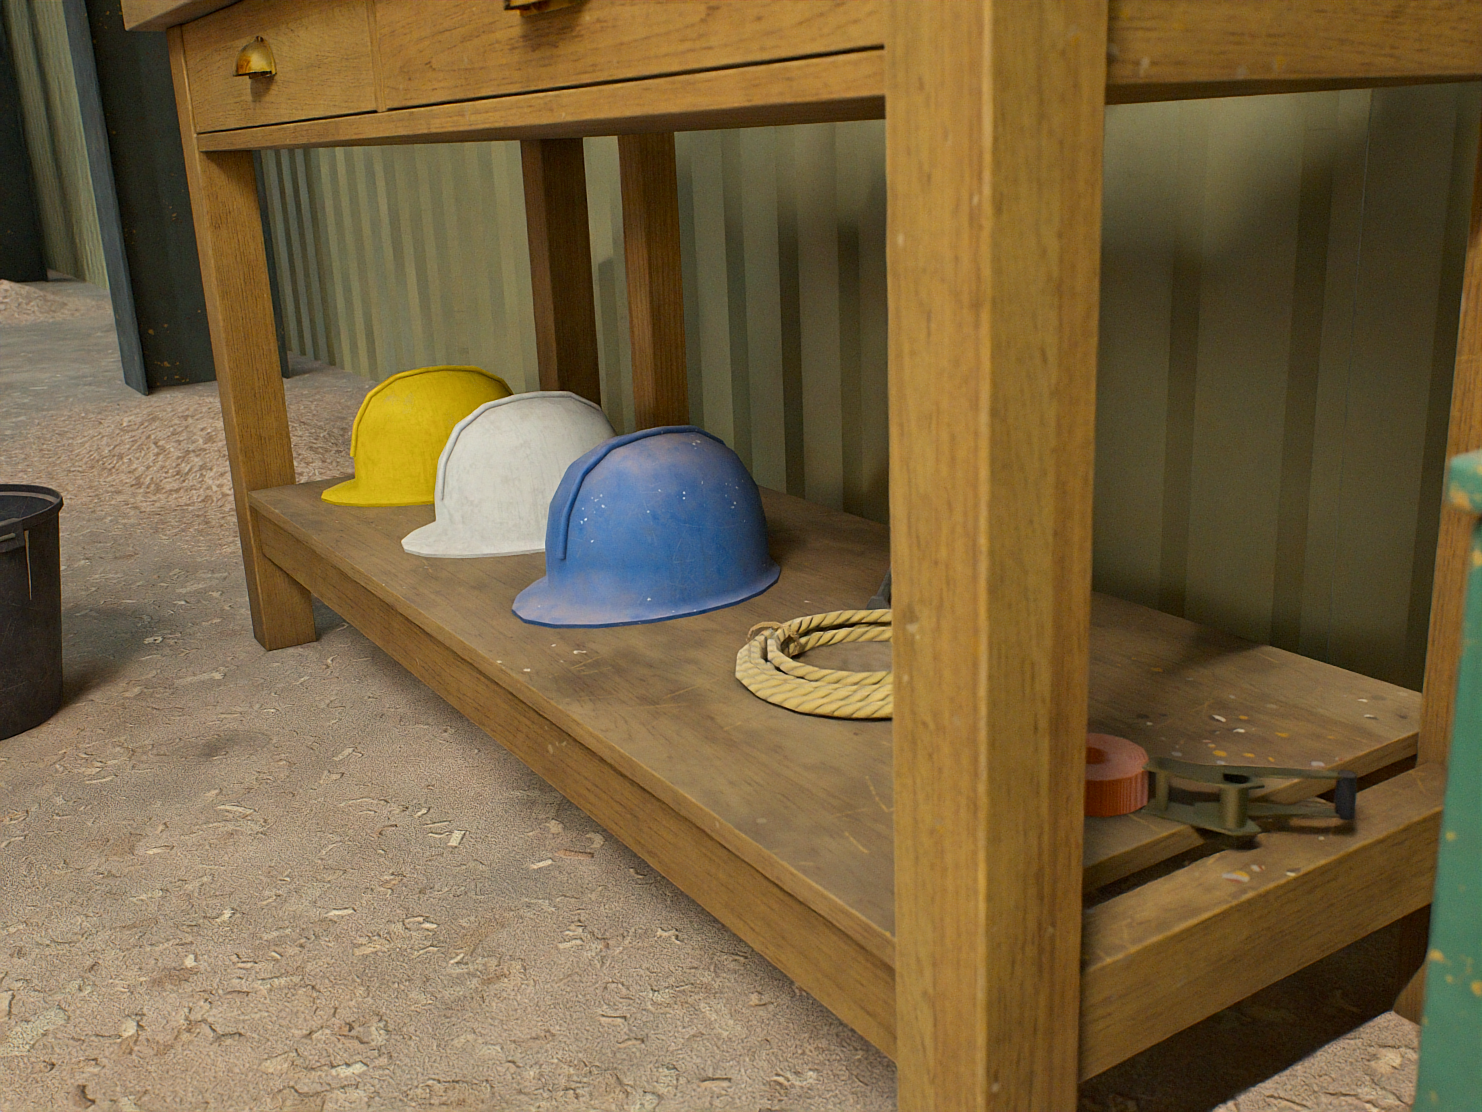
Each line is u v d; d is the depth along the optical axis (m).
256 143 1.545
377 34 1.179
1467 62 0.775
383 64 1.178
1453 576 0.957
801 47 0.694
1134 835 0.871
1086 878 0.839
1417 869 0.928
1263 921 0.845
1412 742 1.001
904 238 0.648
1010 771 0.681
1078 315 0.641
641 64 0.826
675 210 2.104
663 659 1.204
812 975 0.867
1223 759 0.969
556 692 1.141
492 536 1.551
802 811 0.920
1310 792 0.946
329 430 3.349
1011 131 0.597
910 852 0.734
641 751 1.023
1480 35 0.776
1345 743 0.986
